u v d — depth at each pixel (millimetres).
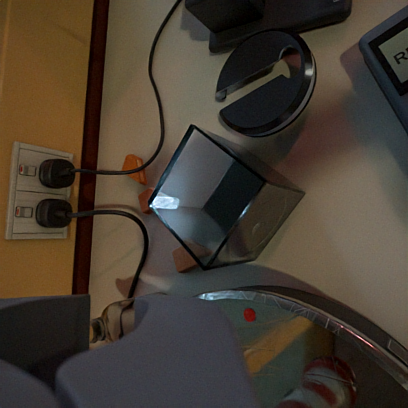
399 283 195
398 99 179
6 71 338
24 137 353
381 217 205
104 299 390
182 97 332
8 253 339
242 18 260
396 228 199
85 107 434
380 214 205
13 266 343
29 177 349
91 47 442
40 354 73
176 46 345
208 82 311
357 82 221
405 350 178
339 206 222
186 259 294
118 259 379
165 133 344
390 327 196
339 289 217
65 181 358
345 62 228
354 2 227
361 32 222
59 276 387
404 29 178
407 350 181
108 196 403
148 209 336
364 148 215
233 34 276
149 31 378
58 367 79
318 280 227
